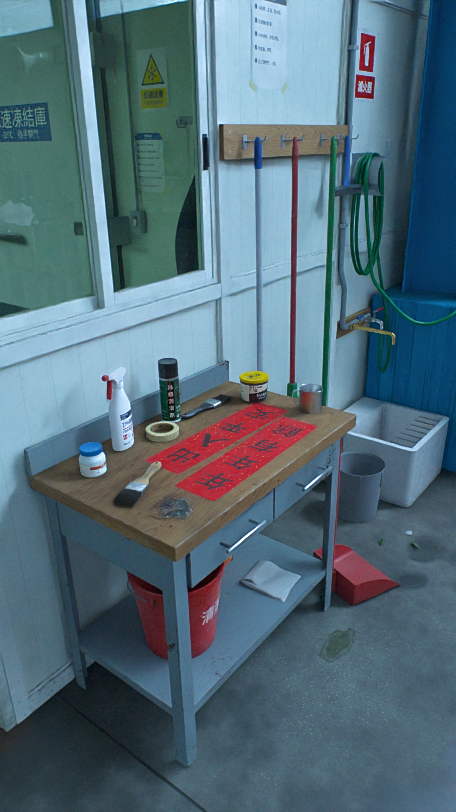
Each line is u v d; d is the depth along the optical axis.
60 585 1.868
